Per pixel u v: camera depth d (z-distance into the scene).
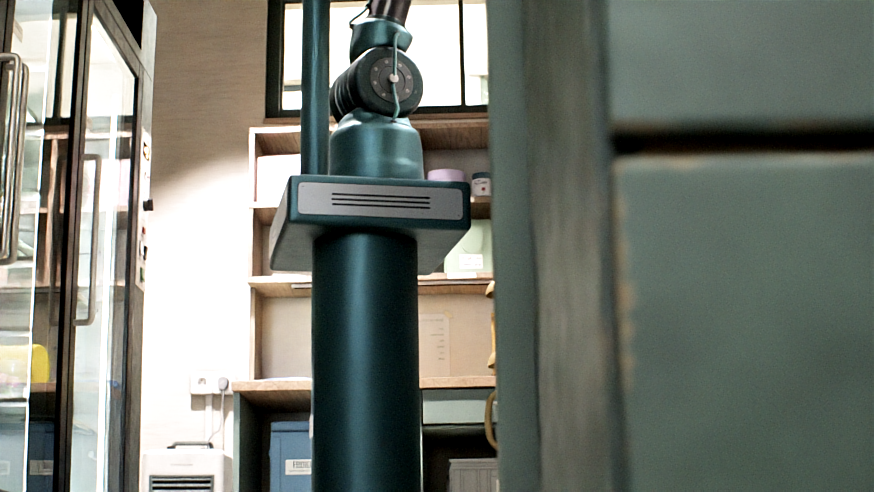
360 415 2.107
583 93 0.617
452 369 5.181
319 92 2.475
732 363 0.529
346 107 2.304
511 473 1.125
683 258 0.540
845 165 0.548
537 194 1.029
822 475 0.517
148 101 4.425
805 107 0.555
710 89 0.558
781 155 0.572
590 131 0.588
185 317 5.301
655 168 0.550
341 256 2.178
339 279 2.169
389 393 2.126
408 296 2.192
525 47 1.158
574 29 0.655
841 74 0.558
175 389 5.230
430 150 5.404
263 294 5.213
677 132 0.559
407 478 2.112
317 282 2.201
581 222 0.646
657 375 0.529
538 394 1.077
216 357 5.257
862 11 0.565
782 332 0.531
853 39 0.562
